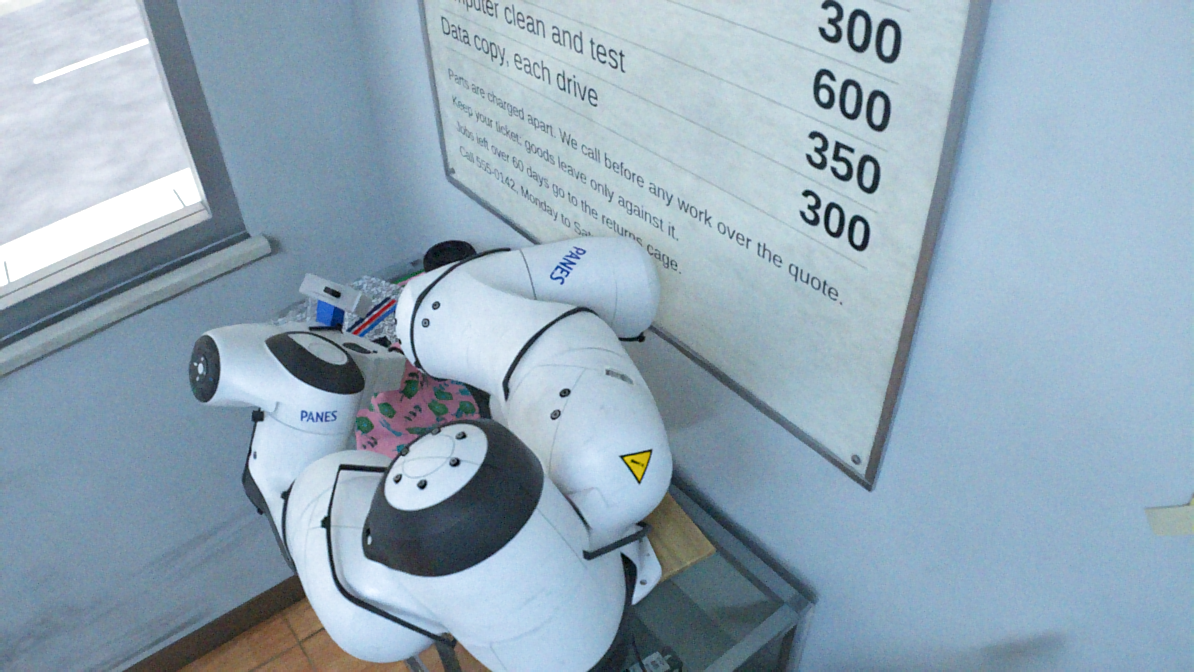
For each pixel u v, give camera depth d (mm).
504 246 1240
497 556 460
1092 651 639
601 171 931
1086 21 445
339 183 1477
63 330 1235
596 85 867
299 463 802
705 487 1065
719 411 962
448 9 1051
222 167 1348
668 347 991
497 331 683
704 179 794
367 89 1420
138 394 1411
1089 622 631
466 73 1087
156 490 1528
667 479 565
